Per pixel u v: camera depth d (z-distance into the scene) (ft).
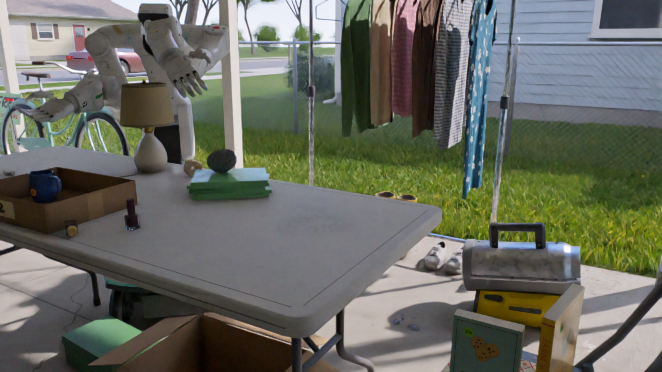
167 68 4.905
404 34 8.632
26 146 15.106
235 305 3.152
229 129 12.489
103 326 6.723
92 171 6.277
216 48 6.677
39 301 8.181
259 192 5.281
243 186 5.193
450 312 7.895
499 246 7.571
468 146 8.398
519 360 3.358
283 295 3.220
